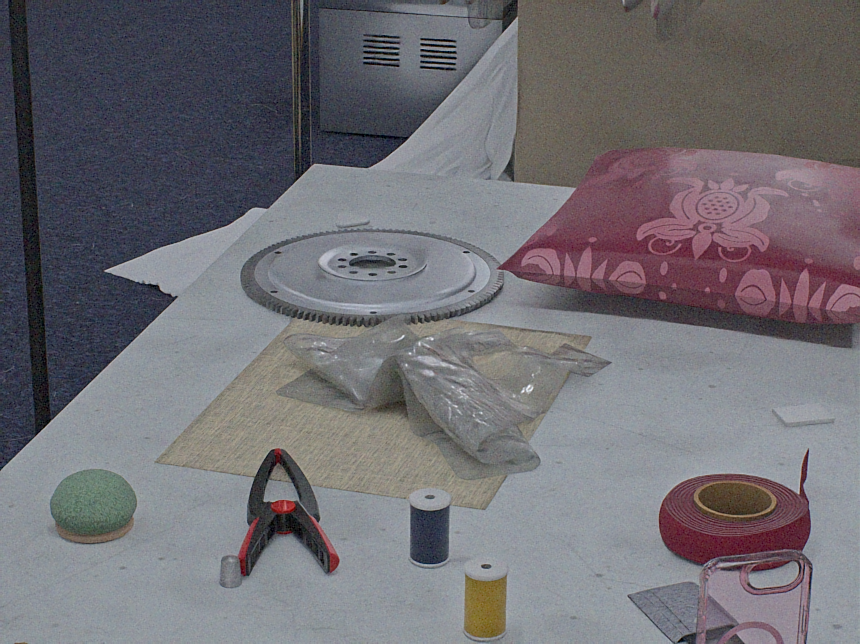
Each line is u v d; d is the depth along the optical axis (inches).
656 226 89.39
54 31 249.50
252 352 85.72
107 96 225.92
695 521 70.18
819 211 90.10
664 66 178.61
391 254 94.14
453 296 90.46
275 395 81.83
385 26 209.28
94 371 160.93
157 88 228.79
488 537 71.74
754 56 176.38
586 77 180.53
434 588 68.58
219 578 69.02
